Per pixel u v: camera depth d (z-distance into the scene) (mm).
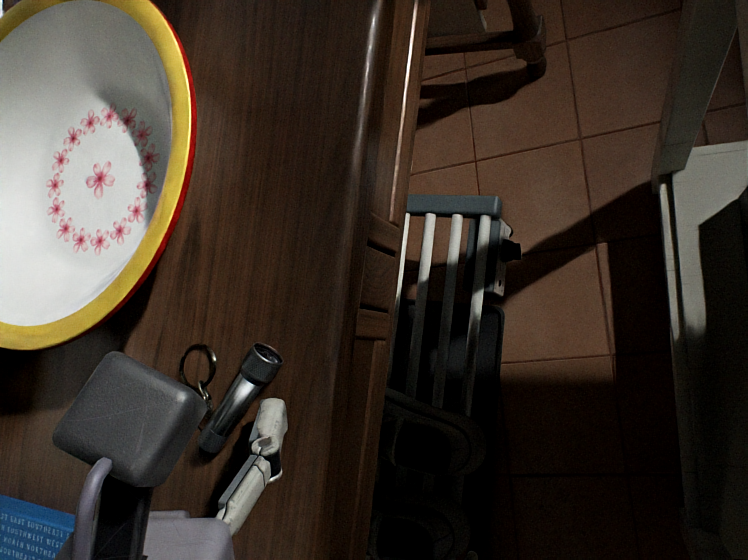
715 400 791
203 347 322
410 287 1152
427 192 1163
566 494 991
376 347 400
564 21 1099
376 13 308
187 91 288
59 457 355
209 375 318
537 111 1096
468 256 910
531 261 1064
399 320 1148
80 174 372
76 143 377
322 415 289
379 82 313
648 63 1027
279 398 299
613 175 1027
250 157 326
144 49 320
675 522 922
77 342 361
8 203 378
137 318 344
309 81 317
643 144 1013
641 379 967
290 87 321
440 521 792
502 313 1057
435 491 1076
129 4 312
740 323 791
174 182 283
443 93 1177
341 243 297
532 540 1003
